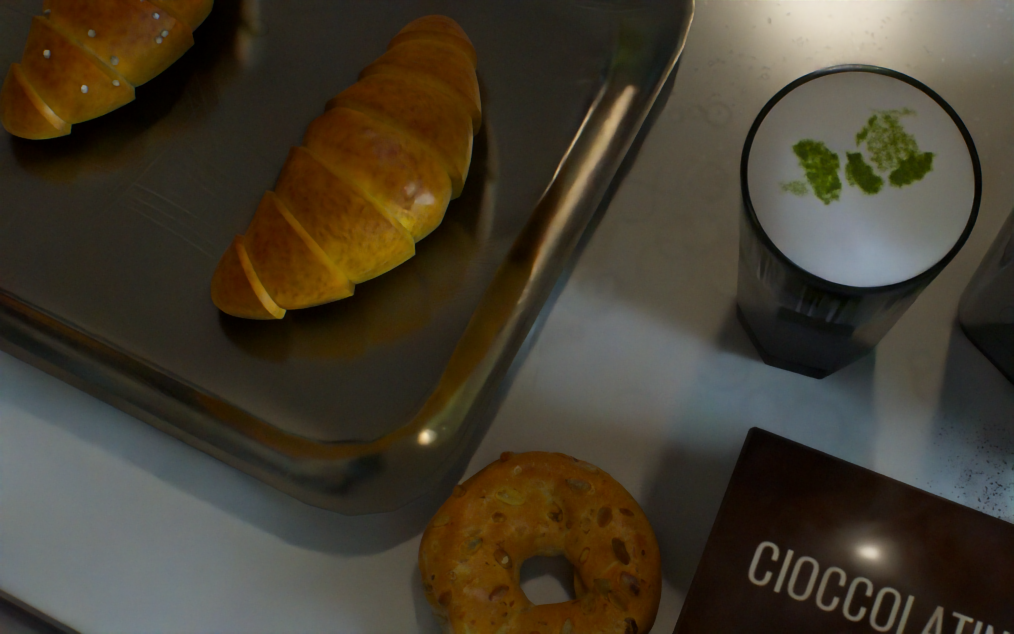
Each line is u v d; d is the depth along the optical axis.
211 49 0.888
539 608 0.826
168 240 0.866
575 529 0.833
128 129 0.876
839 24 0.922
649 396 0.872
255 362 0.856
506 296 0.866
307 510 0.847
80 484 0.841
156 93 0.881
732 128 0.905
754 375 0.878
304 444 0.848
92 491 0.841
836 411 0.877
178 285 0.861
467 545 0.819
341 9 0.898
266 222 0.833
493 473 0.830
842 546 0.801
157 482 0.844
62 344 0.843
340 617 0.837
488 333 0.861
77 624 0.828
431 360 0.863
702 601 0.791
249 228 0.841
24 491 0.838
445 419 0.848
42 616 0.848
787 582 0.796
